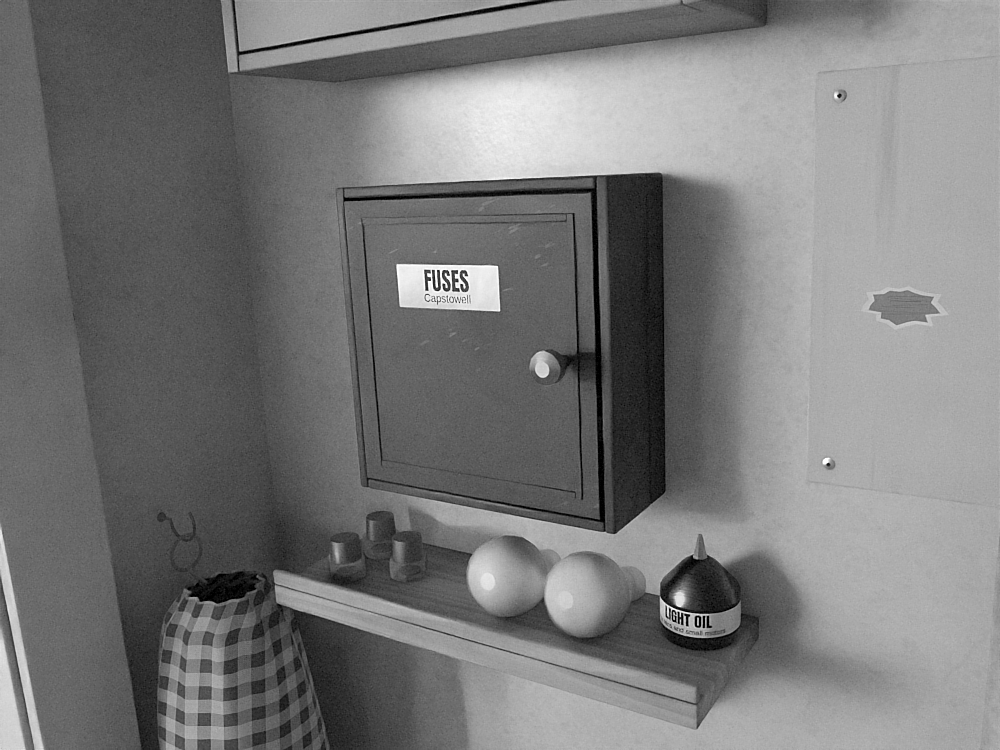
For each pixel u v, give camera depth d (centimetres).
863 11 51.5
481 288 59.2
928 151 50.7
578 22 49.9
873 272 53.7
